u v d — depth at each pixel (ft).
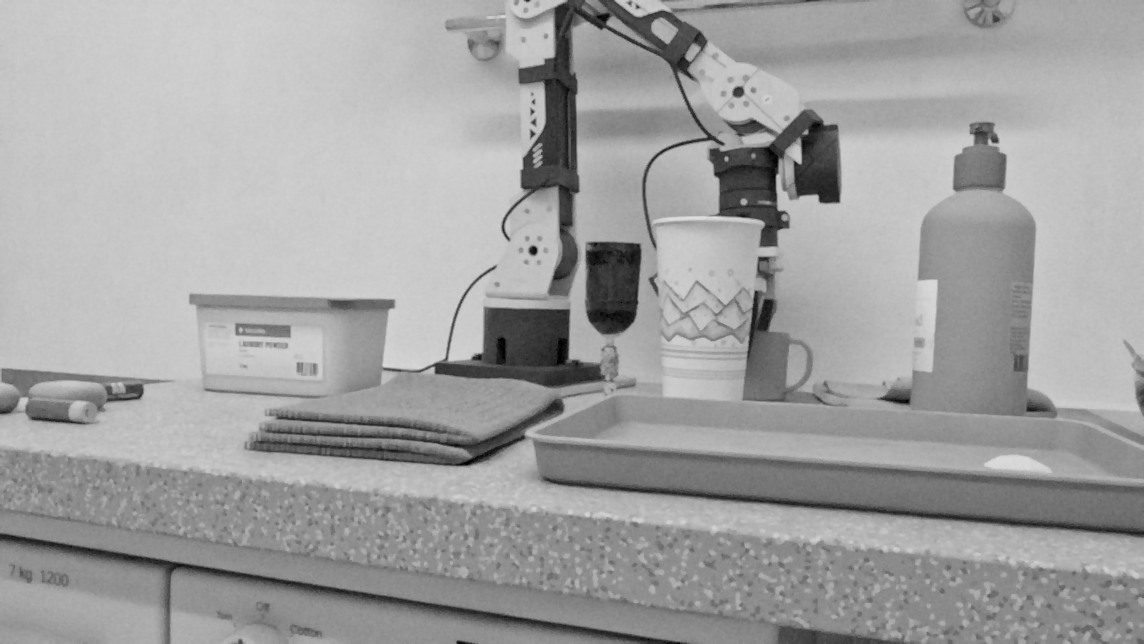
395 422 1.648
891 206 3.056
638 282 2.385
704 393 2.237
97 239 4.235
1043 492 1.246
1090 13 2.844
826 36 3.116
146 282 4.140
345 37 3.759
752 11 3.198
